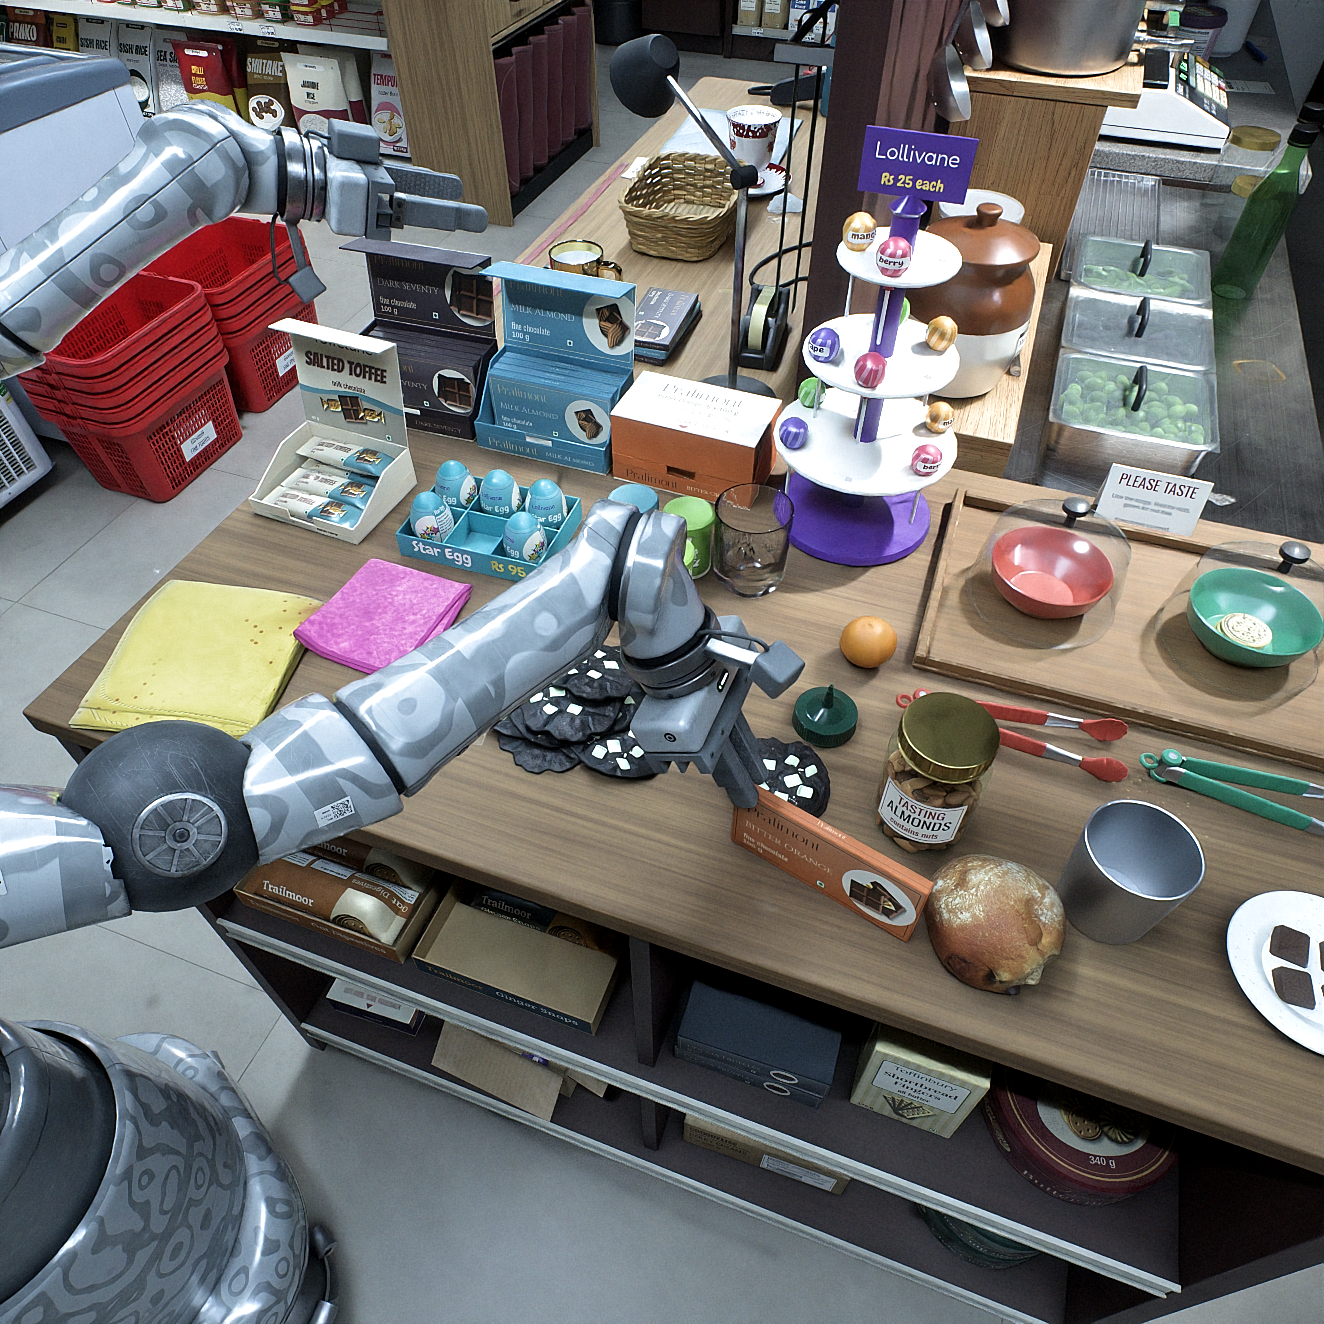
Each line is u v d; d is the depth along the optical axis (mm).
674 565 567
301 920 1150
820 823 682
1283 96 1946
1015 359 1175
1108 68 1309
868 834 766
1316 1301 1300
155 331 2247
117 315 2470
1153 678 870
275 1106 1472
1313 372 2900
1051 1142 934
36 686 2053
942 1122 975
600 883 736
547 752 814
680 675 594
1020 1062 658
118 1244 930
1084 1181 911
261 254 2783
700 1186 1282
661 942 724
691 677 601
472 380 1111
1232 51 2100
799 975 687
